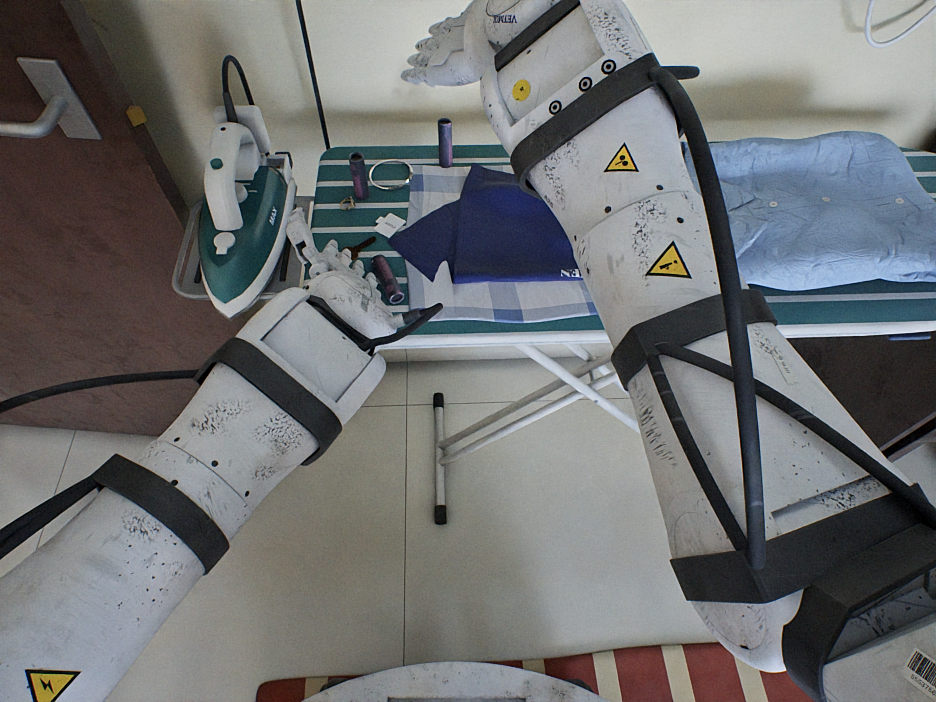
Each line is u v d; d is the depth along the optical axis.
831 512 0.265
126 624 0.319
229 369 0.398
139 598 0.327
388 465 1.497
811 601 0.242
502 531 1.416
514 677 0.963
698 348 0.296
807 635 0.238
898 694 0.203
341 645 1.280
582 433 1.555
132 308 1.026
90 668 0.301
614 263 0.326
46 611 0.301
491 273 0.765
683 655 1.275
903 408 1.170
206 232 0.744
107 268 0.935
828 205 0.789
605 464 1.511
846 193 0.832
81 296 1.007
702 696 1.235
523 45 0.379
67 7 0.590
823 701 0.238
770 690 1.243
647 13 0.874
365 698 0.932
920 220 0.782
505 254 0.795
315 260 0.607
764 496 0.263
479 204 0.840
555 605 1.331
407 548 1.390
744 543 0.251
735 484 0.267
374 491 1.461
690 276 0.307
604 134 0.336
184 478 0.356
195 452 0.367
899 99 1.019
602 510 1.448
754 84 0.982
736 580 0.257
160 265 0.918
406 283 0.771
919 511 0.260
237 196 0.763
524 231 0.818
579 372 1.211
